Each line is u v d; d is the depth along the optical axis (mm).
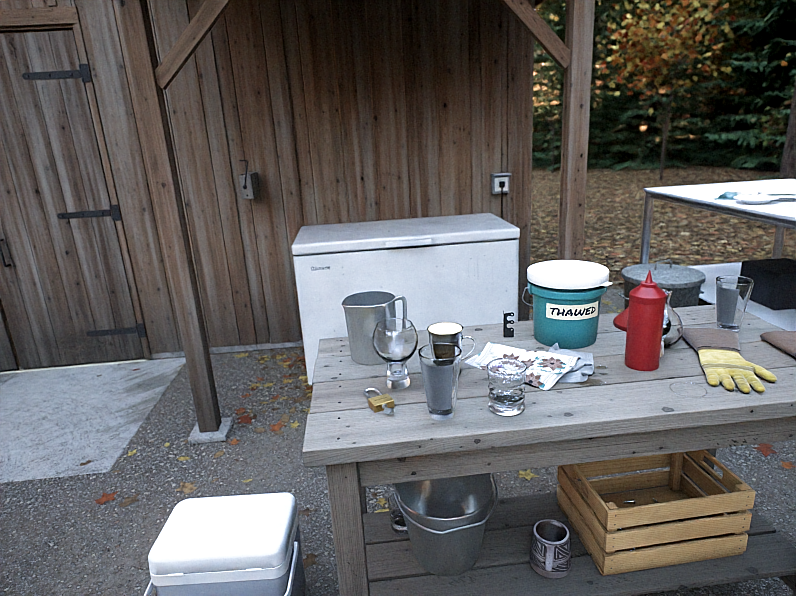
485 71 3240
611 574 1385
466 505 1548
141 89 2120
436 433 1058
